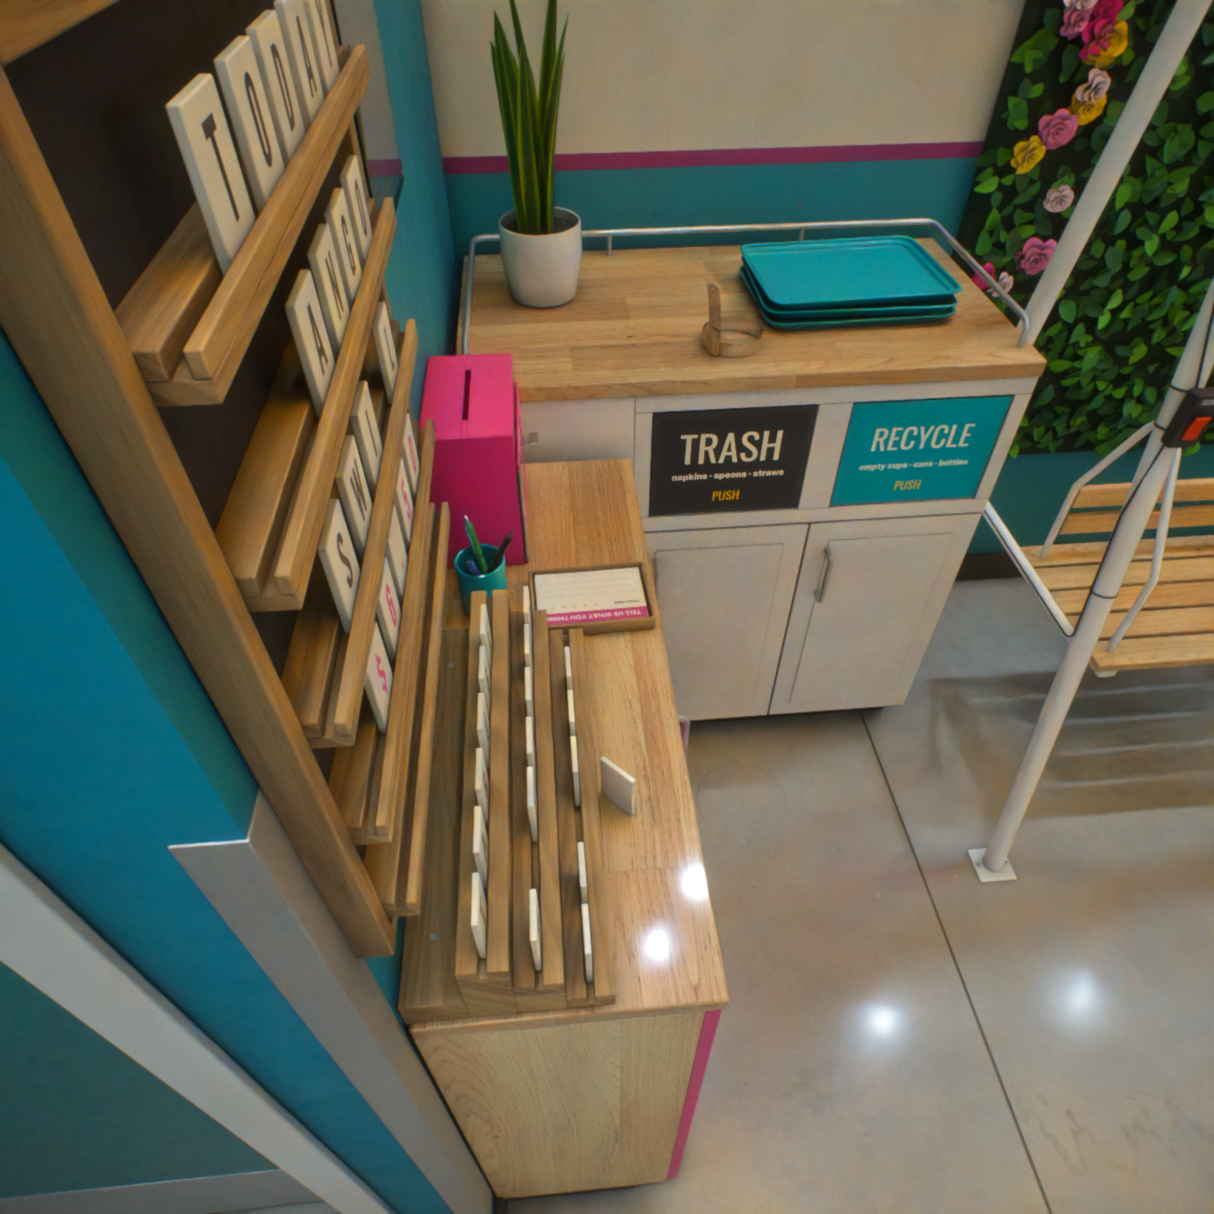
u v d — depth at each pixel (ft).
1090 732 6.978
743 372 4.450
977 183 5.494
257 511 1.295
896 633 6.084
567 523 4.218
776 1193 4.707
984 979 5.544
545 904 2.564
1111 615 5.801
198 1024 1.978
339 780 1.773
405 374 2.296
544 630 3.390
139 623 1.098
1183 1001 5.441
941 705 7.184
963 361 4.529
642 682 3.474
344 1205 3.418
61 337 0.861
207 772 1.275
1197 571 6.128
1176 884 6.017
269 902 1.564
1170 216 5.651
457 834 2.829
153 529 1.047
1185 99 5.203
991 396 4.700
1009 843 5.875
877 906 5.904
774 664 6.231
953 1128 4.932
